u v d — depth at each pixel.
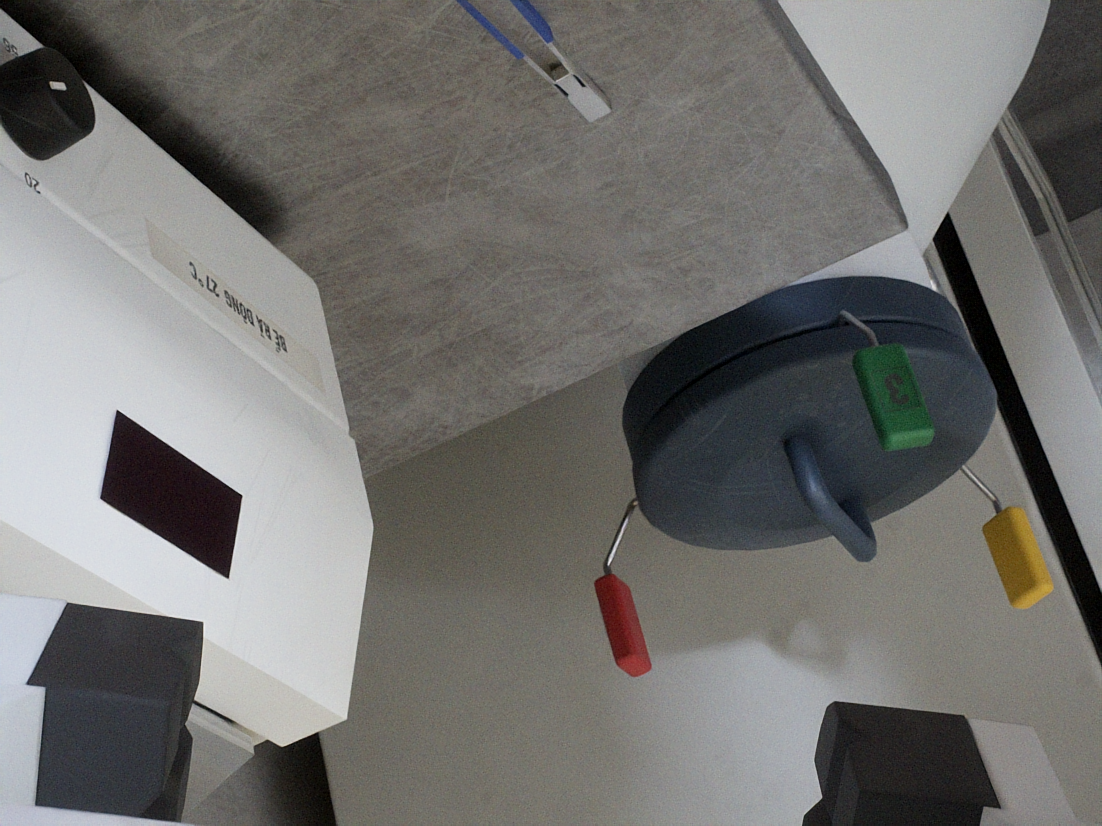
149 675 0.161
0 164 0.690
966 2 1.344
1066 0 2.392
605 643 1.726
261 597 0.768
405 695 1.781
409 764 1.756
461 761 1.738
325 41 0.803
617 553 1.752
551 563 1.772
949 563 1.638
